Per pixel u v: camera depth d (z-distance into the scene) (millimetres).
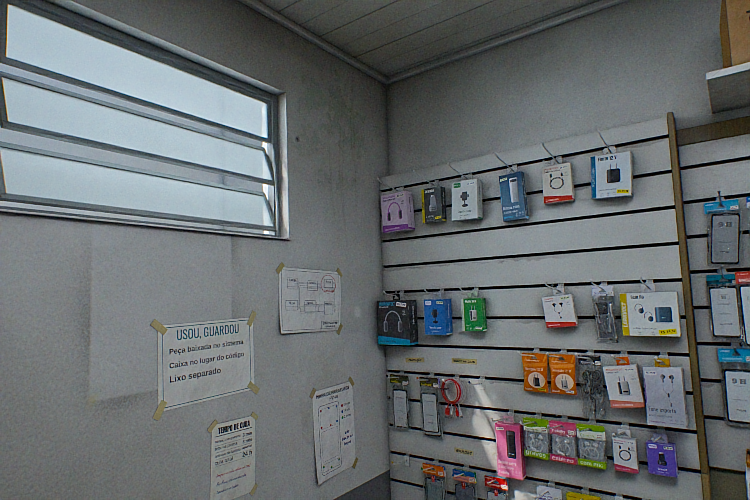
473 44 1874
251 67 1538
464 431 1763
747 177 1371
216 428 1327
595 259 1534
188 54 1377
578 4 1640
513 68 1811
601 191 1489
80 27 1179
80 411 1064
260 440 1445
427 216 1852
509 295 1691
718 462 1376
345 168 1877
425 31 1769
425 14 1663
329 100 1833
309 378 1627
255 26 1566
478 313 1710
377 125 2077
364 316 1895
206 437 1303
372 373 1906
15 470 963
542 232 1636
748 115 1392
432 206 1841
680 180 1464
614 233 1506
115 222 1147
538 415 1610
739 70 1164
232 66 1478
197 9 1394
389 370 1989
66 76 1144
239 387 1400
